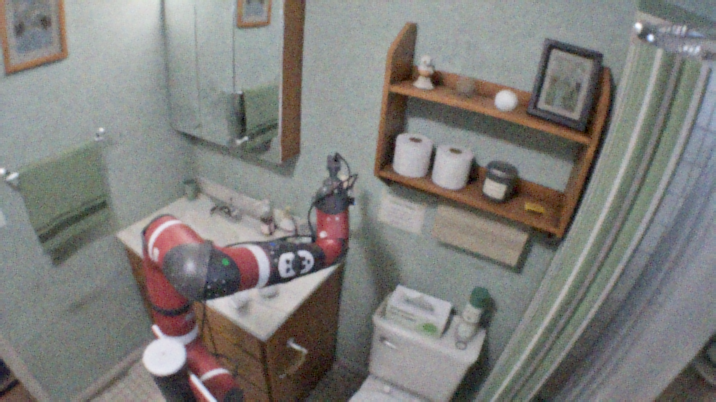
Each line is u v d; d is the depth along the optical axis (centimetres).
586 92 80.9
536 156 103.8
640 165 58.6
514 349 107.5
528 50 92.5
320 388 185.2
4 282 103.1
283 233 159.2
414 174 112.0
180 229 65.5
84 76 116.7
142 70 140.6
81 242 136.2
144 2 127.9
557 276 90.2
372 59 117.4
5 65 84.2
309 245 84.5
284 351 136.5
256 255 69.6
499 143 108.3
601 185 71.6
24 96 96.3
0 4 73.6
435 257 137.5
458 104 93.6
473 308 120.2
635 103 59.7
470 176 116.1
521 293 124.9
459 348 125.6
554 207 103.7
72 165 116.5
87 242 139.2
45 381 125.0
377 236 147.2
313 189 153.7
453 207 116.6
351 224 151.3
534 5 86.1
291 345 136.3
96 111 127.0
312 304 146.8
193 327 81.1
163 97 156.1
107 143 136.6
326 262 87.2
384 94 102.5
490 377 133.8
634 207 59.2
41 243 110.3
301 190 157.4
